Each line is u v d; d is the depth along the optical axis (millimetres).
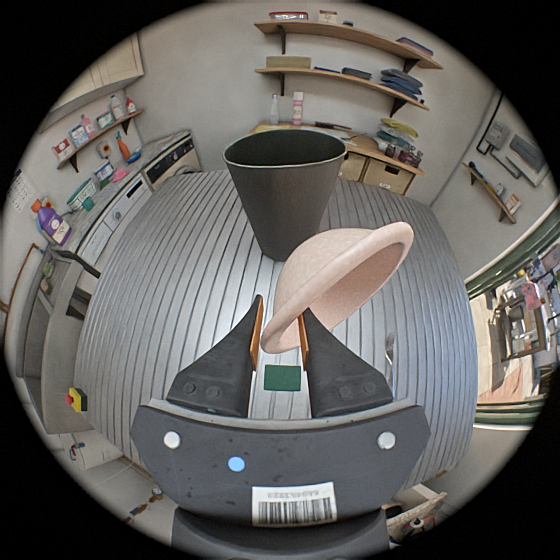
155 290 426
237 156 268
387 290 438
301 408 304
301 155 353
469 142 448
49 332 193
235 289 431
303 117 799
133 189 621
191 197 619
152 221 559
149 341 356
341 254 72
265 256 478
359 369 56
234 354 65
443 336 367
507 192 293
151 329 368
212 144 1016
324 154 326
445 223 985
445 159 705
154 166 698
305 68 391
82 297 641
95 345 315
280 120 837
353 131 822
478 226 622
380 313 407
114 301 399
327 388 50
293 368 327
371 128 759
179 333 370
